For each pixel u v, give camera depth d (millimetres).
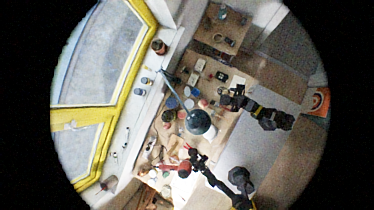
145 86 862
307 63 1588
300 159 1664
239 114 1780
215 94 1075
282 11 768
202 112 625
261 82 1712
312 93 1478
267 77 1696
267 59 1682
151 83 836
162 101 1196
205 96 1088
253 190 1043
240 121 1088
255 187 1091
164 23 786
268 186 1756
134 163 1243
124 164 920
